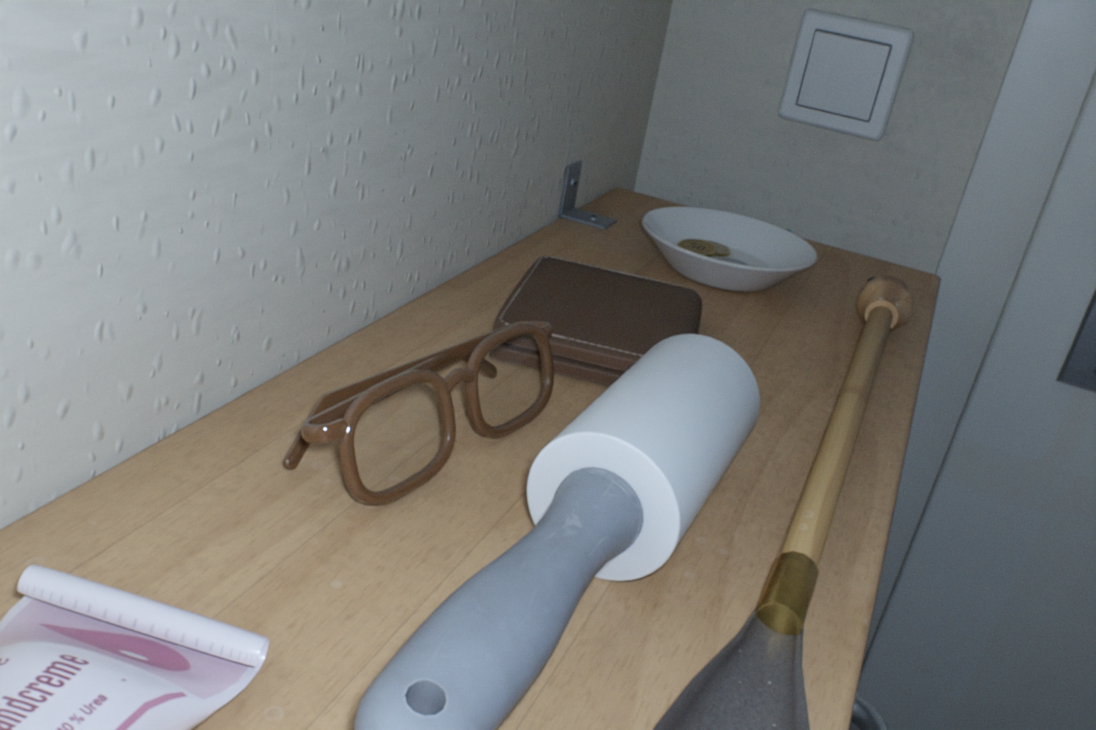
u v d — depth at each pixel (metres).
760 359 0.501
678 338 0.380
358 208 0.428
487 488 0.354
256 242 0.369
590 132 0.673
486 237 0.566
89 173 0.285
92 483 0.319
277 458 0.350
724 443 0.338
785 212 0.774
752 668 0.284
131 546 0.295
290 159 0.372
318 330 0.429
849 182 0.747
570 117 0.630
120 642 0.247
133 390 0.332
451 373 0.357
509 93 0.534
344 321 0.448
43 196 0.273
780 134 0.755
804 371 0.496
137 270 0.316
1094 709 0.772
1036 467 0.725
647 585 0.319
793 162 0.758
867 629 0.319
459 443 0.379
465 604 0.241
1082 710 0.776
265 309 0.388
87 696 0.207
